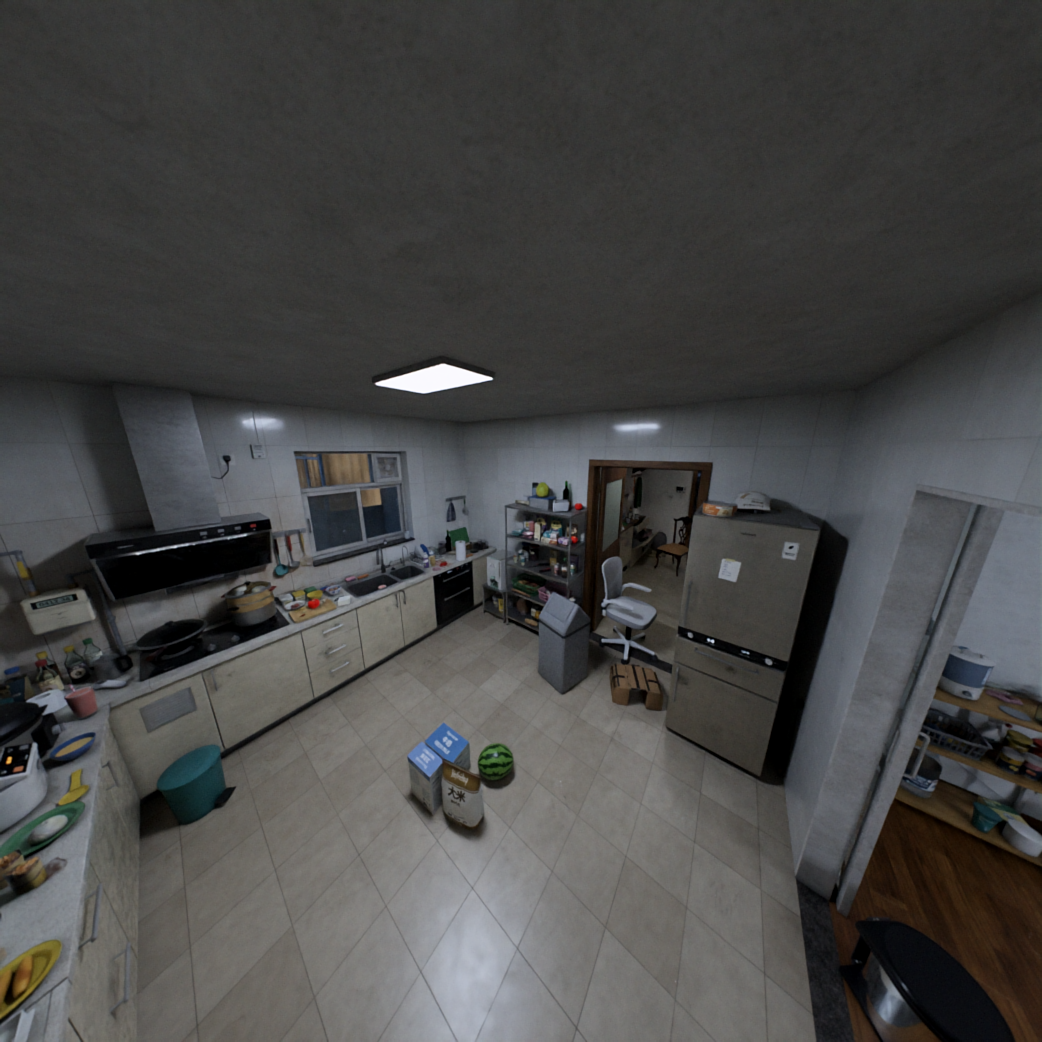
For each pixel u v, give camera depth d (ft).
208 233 1.671
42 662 5.117
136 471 6.227
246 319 2.778
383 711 7.988
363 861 5.079
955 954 4.157
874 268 1.975
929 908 4.574
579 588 10.944
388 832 5.465
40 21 0.843
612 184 1.356
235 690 6.624
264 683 7.044
